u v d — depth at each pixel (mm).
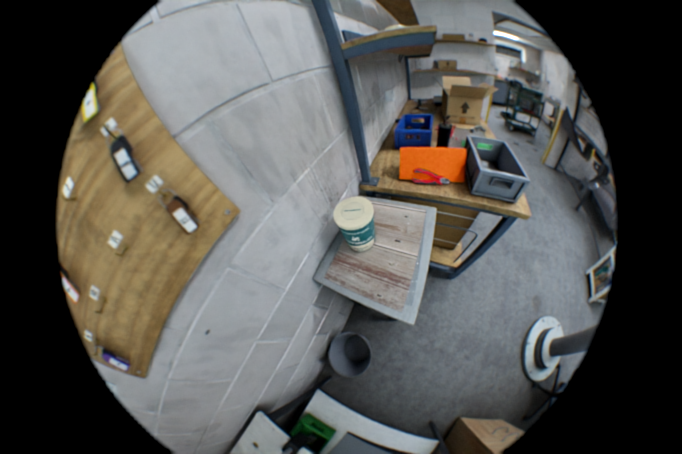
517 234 960
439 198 518
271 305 370
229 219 225
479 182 413
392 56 806
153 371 94
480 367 557
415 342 850
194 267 182
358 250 503
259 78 207
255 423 249
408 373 732
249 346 314
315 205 452
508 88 2366
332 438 403
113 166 64
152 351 101
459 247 988
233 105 194
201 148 172
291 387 550
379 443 335
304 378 669
